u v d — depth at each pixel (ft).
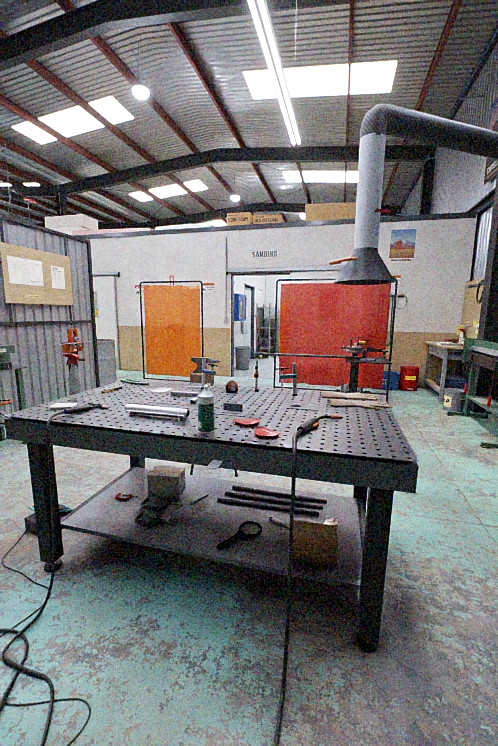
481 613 5.018
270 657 4.352
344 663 4.281
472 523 7.241
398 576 5.744
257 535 5.642
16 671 4.083
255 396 6.614
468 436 12.563
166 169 34.845
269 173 39.650
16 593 5.291
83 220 28.466
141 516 6.151
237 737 3.504
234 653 4.400
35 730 3.528
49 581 5.546
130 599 5.223
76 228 28.479
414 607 5.125
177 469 7.031
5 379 12.521
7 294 12.243
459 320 19.888
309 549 5.011
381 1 16.556
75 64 22.036
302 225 21.241
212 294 23.575
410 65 20.596
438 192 27.737
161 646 4.481
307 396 6.659
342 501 6.724
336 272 21.045
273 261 22.117
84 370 16.519
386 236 20.150
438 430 13.203
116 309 25.675
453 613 5.019
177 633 4.670
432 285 19.951
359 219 5.484
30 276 13.114
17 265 12.554
